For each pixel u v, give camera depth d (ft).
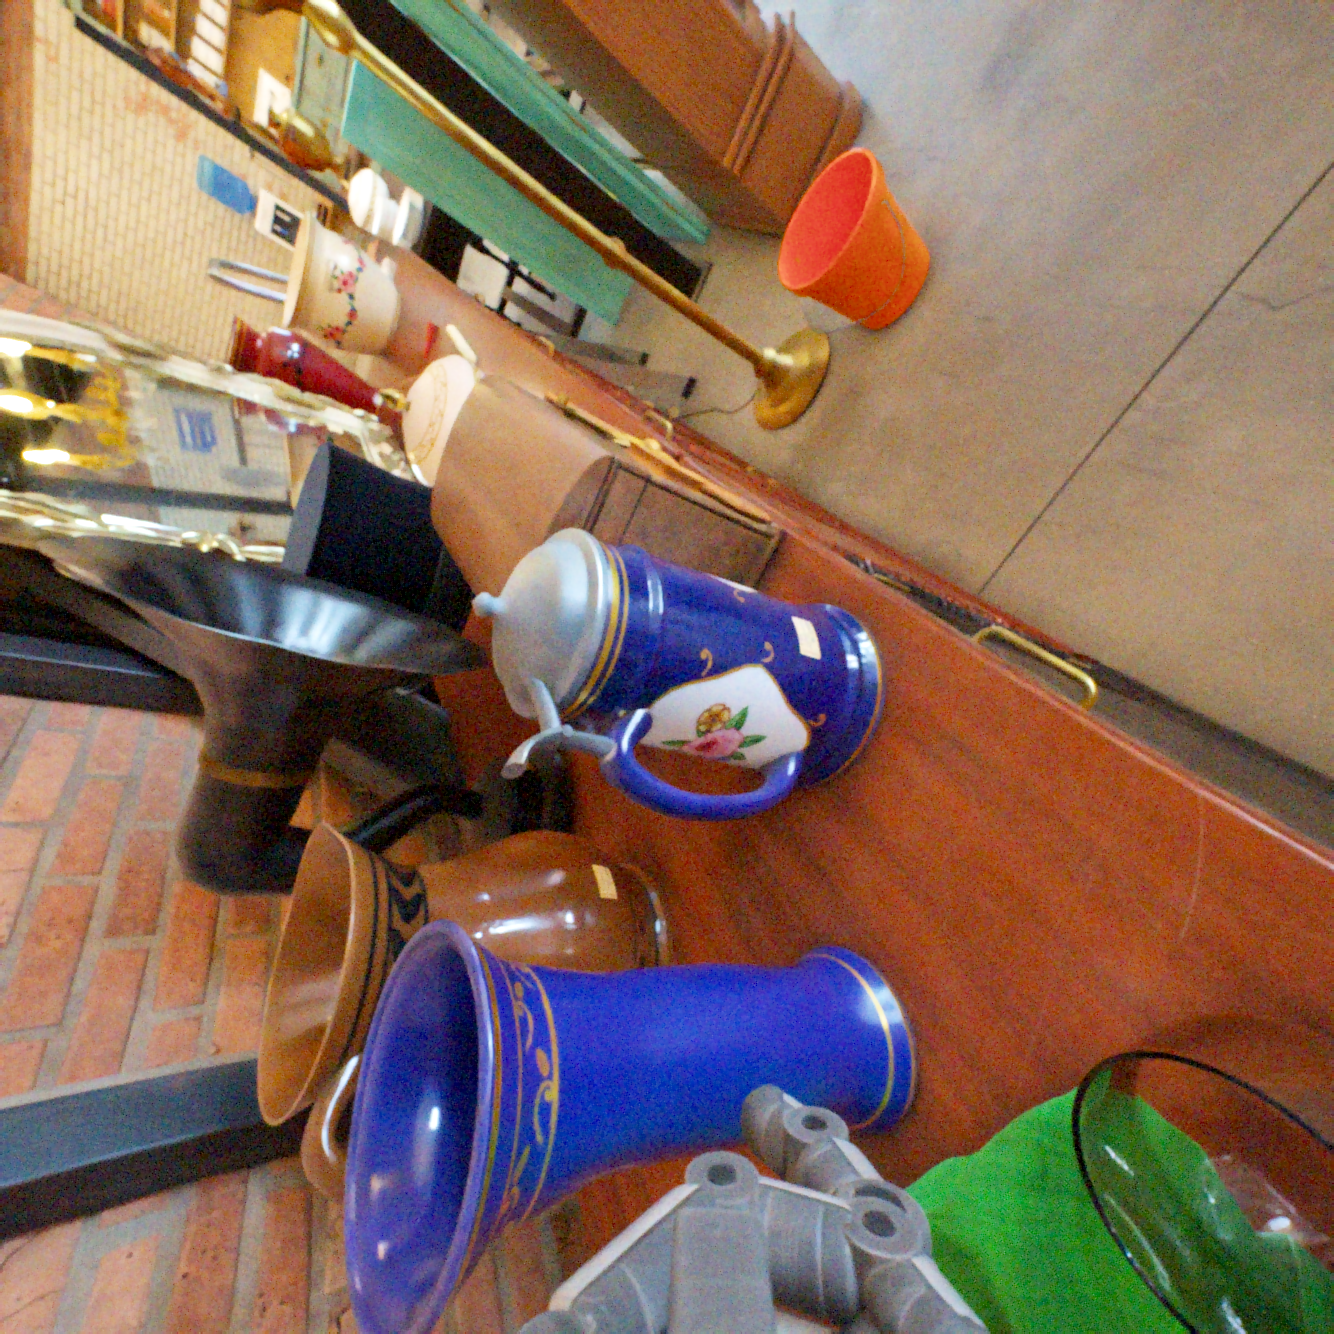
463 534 1.913
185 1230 1.840
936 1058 1.225
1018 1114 1.124
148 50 14.299
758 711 1.286
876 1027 1.238
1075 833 1.122
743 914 1.616
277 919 2.550
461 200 8.613
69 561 1.603
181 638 1.618
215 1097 1.878
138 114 21.607
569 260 9.307
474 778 3.002
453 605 2.540
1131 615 4.070
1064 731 1.161
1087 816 1.114
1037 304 4.958
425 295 5.365
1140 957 1.041
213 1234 1.846
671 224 8.527
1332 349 3.768
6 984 2.107
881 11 6.886
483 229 8.841
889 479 5.566
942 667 1.344
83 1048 2.036
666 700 1.179
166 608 1.844
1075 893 1.109
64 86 21.029
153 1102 1.826
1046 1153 1.027
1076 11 5.323
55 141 21.384
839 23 7.331
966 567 4.880
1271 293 4.007
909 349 5.712
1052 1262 1.021
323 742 1.940
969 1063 1.185
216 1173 1.905
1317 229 3.953
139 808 2.702
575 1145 0.861
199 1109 1.847
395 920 1.405
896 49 6.621
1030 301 5.003
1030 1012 1.129
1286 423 3.807
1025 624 4.272
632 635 1.109
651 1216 0.529
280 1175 1.985
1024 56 5.554
